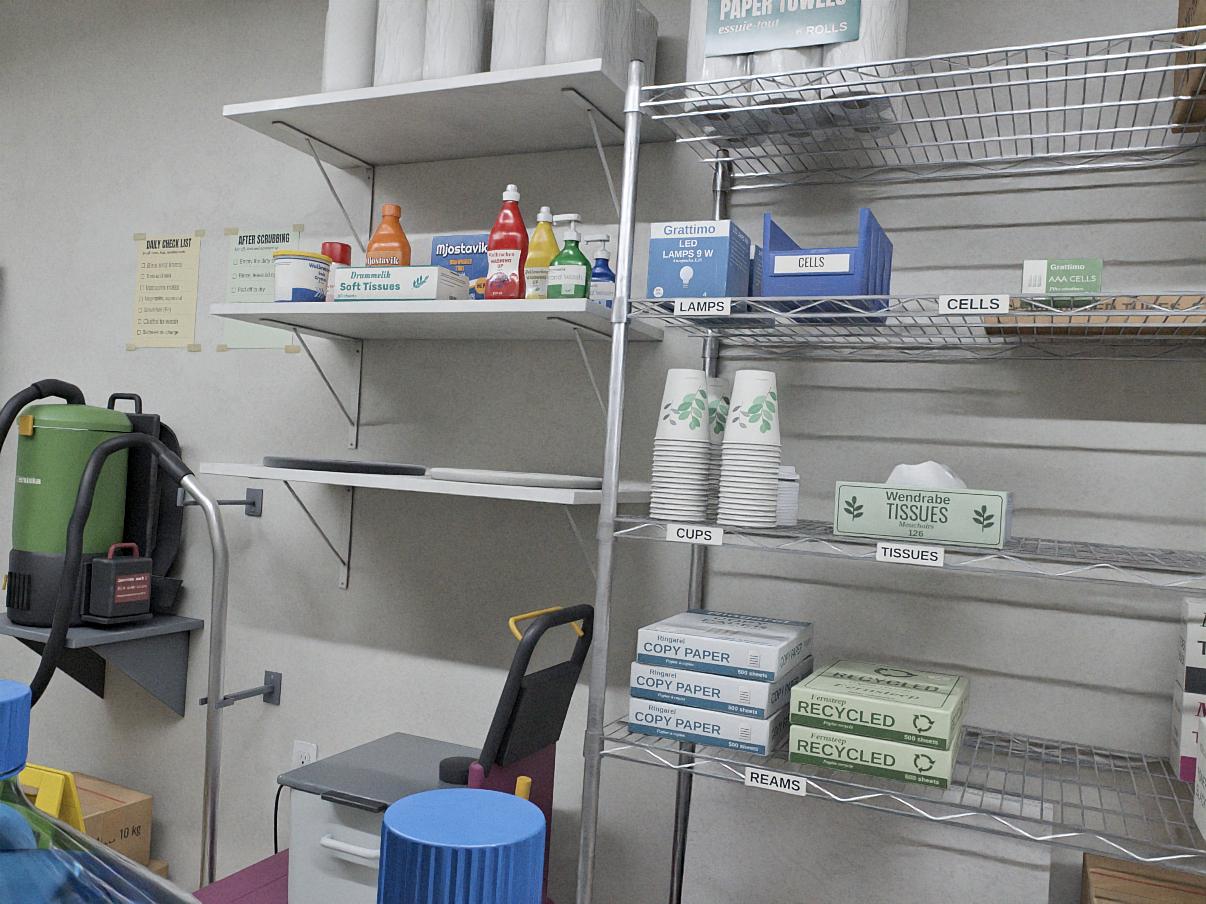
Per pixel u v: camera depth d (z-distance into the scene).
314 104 1.879
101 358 2.619
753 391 1.451
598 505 1.999
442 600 2.147
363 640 2.232
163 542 2.427
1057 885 1.628
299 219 2.350
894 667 1.607
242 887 1.866
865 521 1.351
